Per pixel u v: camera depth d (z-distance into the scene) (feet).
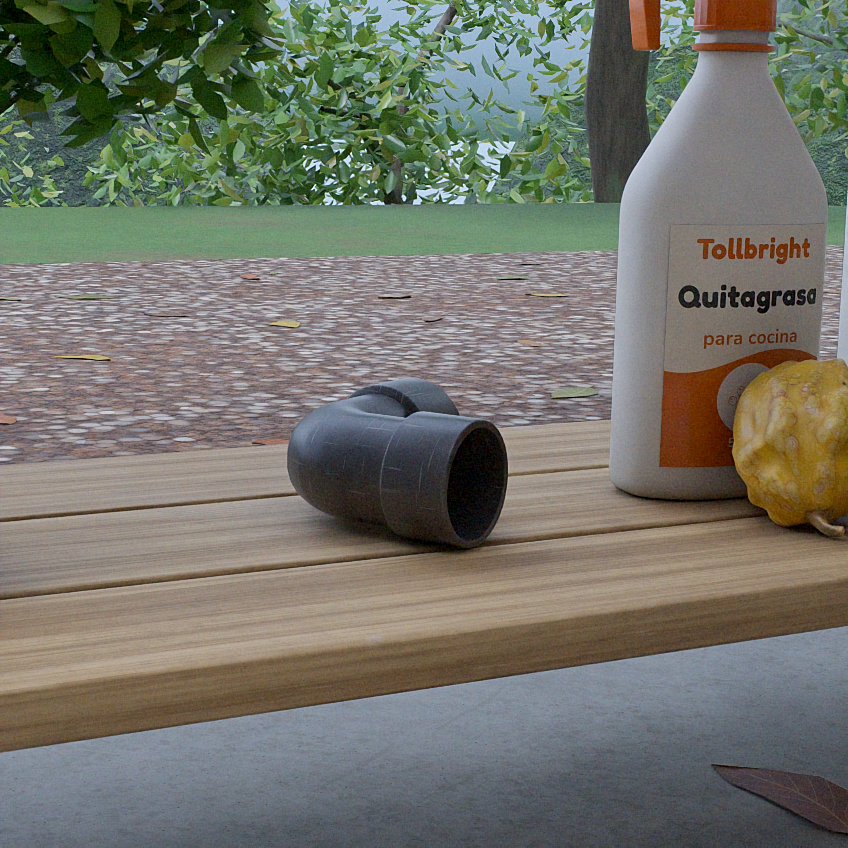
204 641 1.804
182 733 2.868
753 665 3.285
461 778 2.707
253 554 2.148
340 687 1.814
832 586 2.103
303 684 1.794
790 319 2.485
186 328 7.737
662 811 2.600
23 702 1.659
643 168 2.447
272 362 6.823
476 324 8.109
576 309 8.780
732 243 2.425
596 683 3.162
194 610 1.911
